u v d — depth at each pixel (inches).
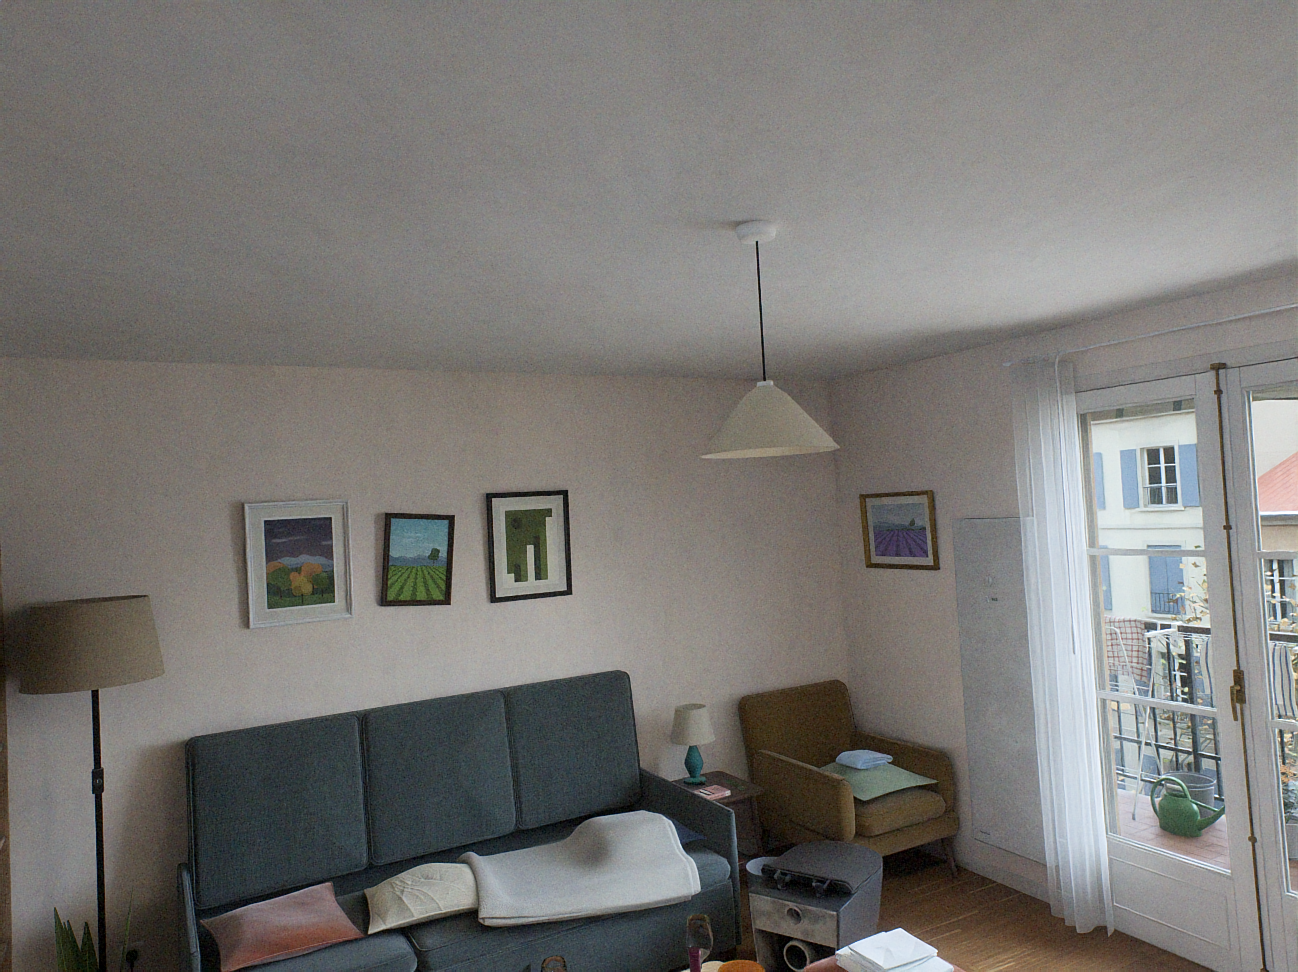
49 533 130.91
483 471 162.55
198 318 111.95
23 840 128.11
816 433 82.56
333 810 141.17
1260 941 128.21
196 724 138.79
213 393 141.86
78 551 132.47
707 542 185.22
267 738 139.13
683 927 137.26
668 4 48.11
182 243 83.08
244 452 143.61
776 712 184.63
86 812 131.70
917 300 124.15
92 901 131.67
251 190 71.04
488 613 161.85
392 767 146.48
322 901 126.46
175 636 137.91
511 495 163.84
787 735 184.16
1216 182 82.72
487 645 161.51
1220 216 93.49
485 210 78.16
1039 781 154.81
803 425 82.53
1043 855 154.85
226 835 133.90
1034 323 146.88
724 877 141.20
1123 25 53.47
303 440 147.94
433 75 54.30
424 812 147.26
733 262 99.20
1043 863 155.07
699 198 78.10
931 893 164.53
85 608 119.55
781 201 80.12
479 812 151.61
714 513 186.37
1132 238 99.58
